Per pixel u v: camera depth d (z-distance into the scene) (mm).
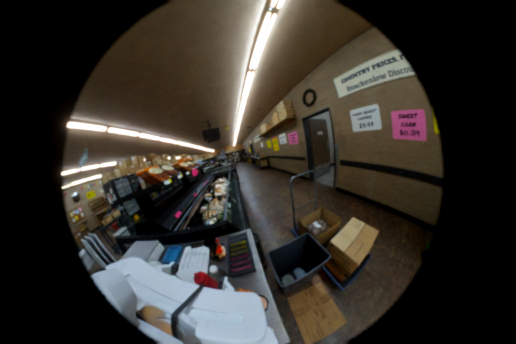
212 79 1390
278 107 2832
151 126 1958
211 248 360
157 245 389
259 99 2773
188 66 855
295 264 736
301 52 876
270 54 985
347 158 1490
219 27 375
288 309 365
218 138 4147
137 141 2176
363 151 1108
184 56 638
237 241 484
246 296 69
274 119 3370
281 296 508
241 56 979
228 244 463
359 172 1275
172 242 566
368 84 534
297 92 2134
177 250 445
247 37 612
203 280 183
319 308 272
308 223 1081
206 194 1861
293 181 3238
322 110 1678
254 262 363
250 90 2153
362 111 873
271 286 636
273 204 2222
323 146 2814
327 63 936
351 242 428
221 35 506
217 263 374
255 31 516
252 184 3951
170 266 85
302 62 1138
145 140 2494
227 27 400
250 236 537
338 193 1799
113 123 754
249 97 2532
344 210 1283
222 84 1647
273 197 2544
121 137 1344
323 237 741
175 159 6510
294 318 266
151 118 1632
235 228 701
